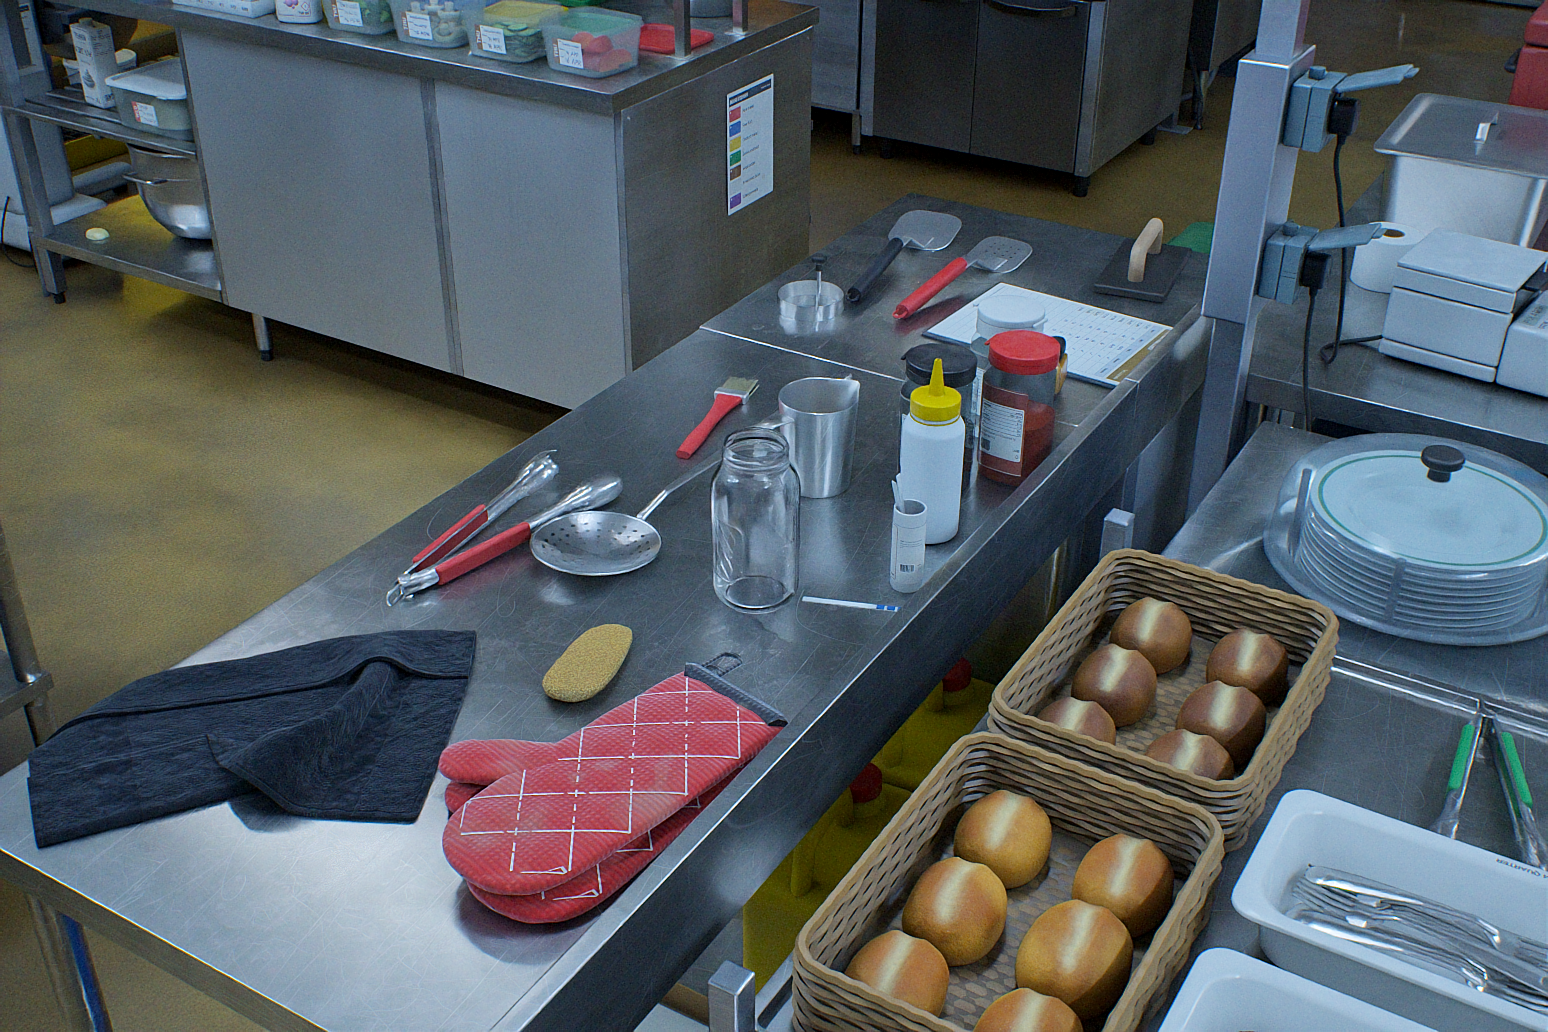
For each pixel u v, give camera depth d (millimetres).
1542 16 2619
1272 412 3046
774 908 1938
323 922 1337
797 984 1158
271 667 1616
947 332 2298
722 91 3531
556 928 1332
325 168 3750
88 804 1446
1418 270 2121
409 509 3617
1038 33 5043
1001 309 1971
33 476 3736
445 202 3599
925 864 1332
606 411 2103
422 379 4162
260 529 3543
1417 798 1410
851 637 1680
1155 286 2416
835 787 1515
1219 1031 1166
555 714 1570
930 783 1306
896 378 2187
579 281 3494
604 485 1881
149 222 4533
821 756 1466
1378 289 2383
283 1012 1265
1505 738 1443
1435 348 2147
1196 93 5837
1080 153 5150
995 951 1250
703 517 1881
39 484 3705
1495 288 2070
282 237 3931
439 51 3448
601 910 1349
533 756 1444
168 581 3369
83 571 3400
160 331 4403
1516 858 1347
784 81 3740
